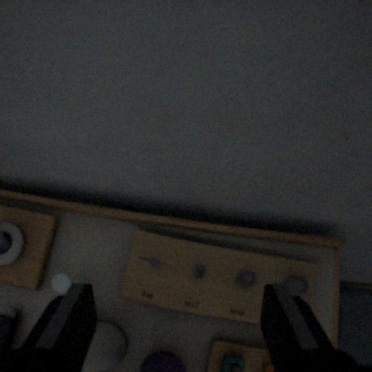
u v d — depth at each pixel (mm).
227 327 458
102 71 240
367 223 479
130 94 265
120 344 400
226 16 177
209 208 515
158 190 472
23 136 365
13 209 498
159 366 361
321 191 391
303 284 416
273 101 246
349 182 355
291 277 424
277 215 501
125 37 204
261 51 199
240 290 455
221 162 359
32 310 457
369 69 193
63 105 292
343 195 392
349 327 1141
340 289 1204
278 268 469
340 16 161
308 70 206
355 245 615
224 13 175
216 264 471
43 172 473
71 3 179
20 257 467
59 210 525
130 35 201
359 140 272
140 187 471
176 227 515
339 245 492
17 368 65
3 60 236
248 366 416
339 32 171
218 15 177
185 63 221
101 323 424
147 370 359
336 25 167
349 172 332
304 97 234
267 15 171
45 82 260
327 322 460
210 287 457
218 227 499
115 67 234
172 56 216
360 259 736
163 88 252
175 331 454
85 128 329
